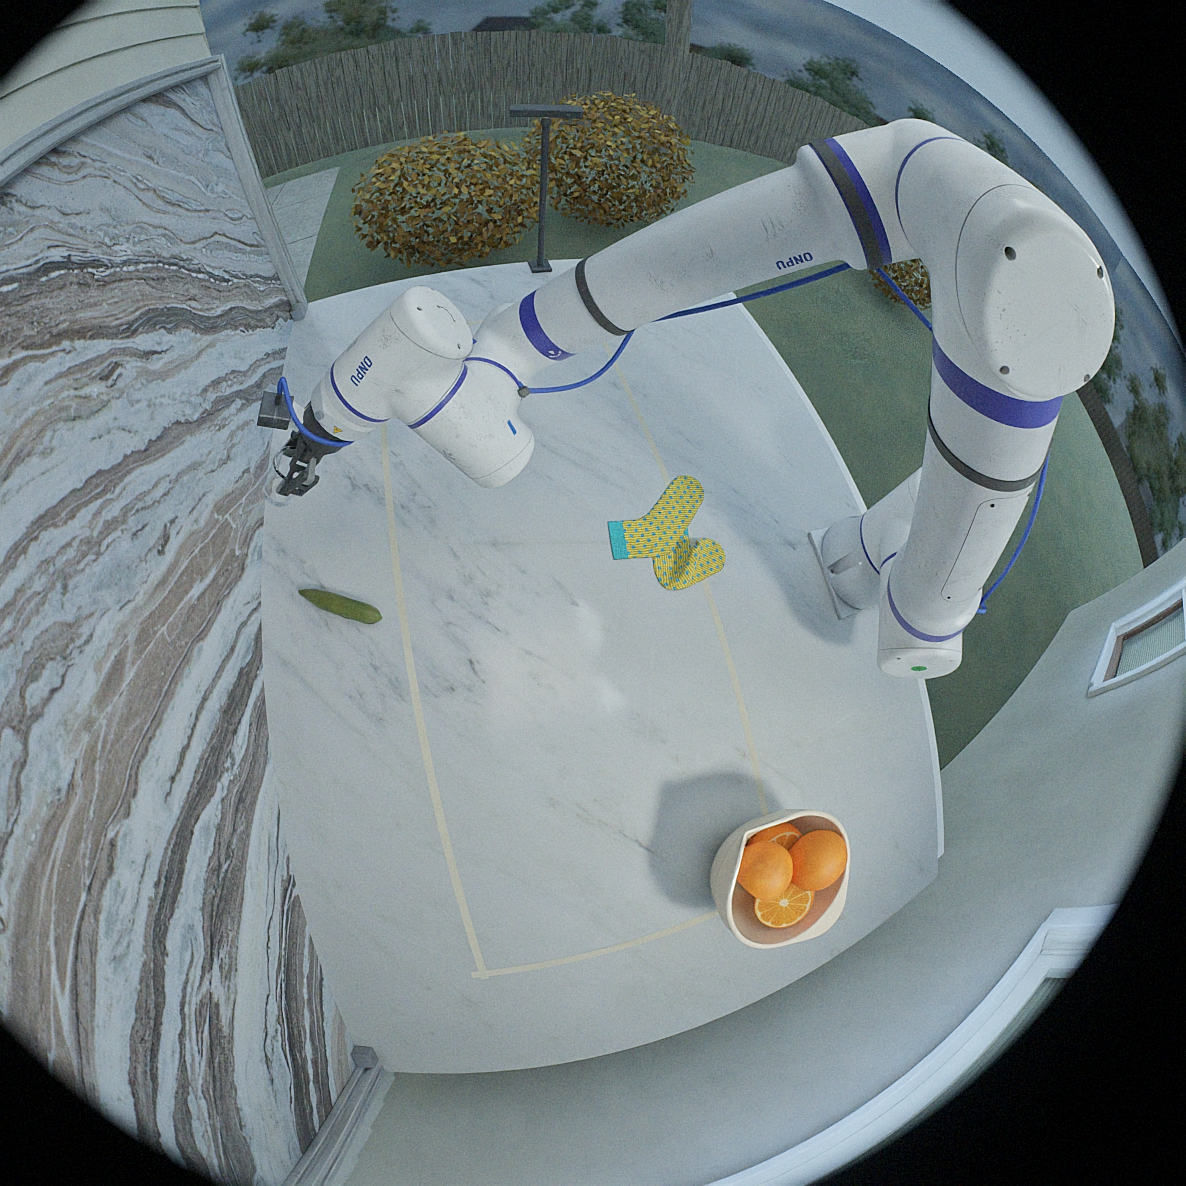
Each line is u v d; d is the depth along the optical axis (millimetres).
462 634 714
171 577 474
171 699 419
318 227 2642
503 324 504
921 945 372
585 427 873
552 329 462
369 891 544
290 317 1016
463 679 686
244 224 686
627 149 1719
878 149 143
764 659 691
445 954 502
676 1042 487
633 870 562
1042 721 770
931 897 510
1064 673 873
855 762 604
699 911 523
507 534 782
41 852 137
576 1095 373
